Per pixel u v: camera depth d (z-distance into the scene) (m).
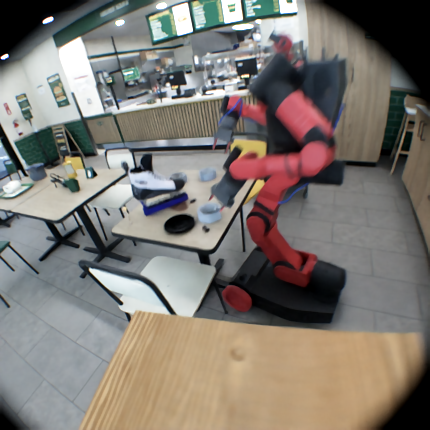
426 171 1.601
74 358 1.453
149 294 0.853
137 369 0.457
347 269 1.622
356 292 1.461
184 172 1.631
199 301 1.094
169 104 3.926
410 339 0.388
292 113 0.642
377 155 2.562
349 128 2.538
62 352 1.501
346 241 1.839
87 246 2.474
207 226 1.066
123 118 4.575
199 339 0.487
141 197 1.156
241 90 3.540
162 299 0.829
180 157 4.210
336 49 2.104
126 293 0.940
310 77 0.705
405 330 1.185
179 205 1.269
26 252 2.624
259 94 0.682
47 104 5.197
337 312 1.384
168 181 1.181
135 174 1.074
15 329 1.720
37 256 2.508
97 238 2.116
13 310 1.895
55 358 1.470
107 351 1.463
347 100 2.369
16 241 2.896
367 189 2.364
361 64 2.080
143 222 1.198
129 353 0.488
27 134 5.273
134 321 0.552
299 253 1.388
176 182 1.196
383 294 1.402
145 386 0.427
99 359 1.425
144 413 0.388
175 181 1.198
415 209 1.790
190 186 1.434
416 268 1.486
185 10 4.264
